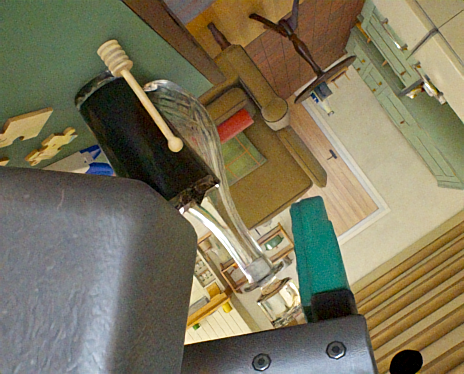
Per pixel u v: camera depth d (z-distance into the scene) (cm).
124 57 43.1
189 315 685.9
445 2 340.2
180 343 5.6
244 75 260.7
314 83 288.8
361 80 685.4
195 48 58.3
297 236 15.7
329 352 11.6
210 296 685.6
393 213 686.9
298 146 309.4
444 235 591.2
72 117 53.2
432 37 342.4
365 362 11.2
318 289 13.8
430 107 538.8
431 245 593.4
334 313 13.0
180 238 5.1
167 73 60.0
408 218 684.6
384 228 689.2
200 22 257.8
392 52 469.2
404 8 352.0
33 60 38.1
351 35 569.5
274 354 12.0
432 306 446.2
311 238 15.3
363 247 693.8
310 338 12.0
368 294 605.0
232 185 331.1
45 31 35.7
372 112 685.2
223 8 260.9
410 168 681.7
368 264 693.8
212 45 301.5
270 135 325.8
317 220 15.9
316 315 13.1
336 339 11.8
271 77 501.9
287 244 707.0
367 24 480.9
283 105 258.8
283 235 707.3
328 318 12.9
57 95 46.1
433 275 497.5
